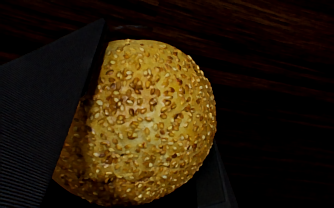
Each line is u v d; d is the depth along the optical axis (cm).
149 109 7.0
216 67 10.5
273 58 10.8
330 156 15.1
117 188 8.2
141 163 7.6
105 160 7.4
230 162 13.8
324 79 12.0
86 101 6.9
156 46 7.8
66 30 8.6
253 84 11.3
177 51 8.3
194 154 8.4
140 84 7.0
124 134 7.0
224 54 10.2
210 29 9.6
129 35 9.1
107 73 7.0
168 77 7.3
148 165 7.7
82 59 5.3
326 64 11.5
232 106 11.8
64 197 12.7
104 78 7.0
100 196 8.3
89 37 6.0
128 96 6.9
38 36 8.5
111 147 7.2
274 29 10.1
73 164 7.5
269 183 15.5
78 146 7.2
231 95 11.4
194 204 15.2
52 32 8.5
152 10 8.8
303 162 15.0
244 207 16.3
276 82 11.5
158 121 7.1
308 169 15.4
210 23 9.4
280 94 11.9
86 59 5.5
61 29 8.5
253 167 14.4
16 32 8.4
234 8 9.3
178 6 8.9
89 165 7.5
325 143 14.4
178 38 9.5
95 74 7.1
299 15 10.0
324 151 14.8
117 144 7.2
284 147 14.0
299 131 13.5
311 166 15.3
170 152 7.7
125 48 7.5
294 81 11.7
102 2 8.3
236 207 9.8
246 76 11.0
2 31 8.3
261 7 9.5
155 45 7.9
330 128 13.9
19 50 8.7
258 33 10.0
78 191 8.4
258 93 11.7
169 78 7.3
